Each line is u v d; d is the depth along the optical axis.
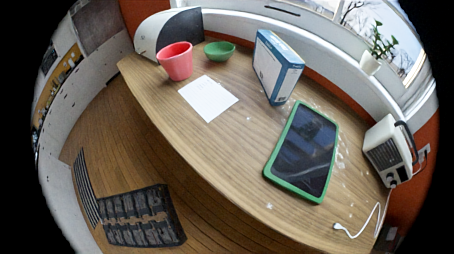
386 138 0.150
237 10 0.386
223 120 0.281
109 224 0.456
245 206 0.194
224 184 0.213
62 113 0.667
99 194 0.679
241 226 0.753
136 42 0.421
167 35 0.338
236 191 0.207
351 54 0.242
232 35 0.451
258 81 0.353
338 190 0.198
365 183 0.194
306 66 0.370
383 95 0.174
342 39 0.232
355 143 0.258
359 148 0.249
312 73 0.372
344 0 0.122
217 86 0.335
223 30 0.453
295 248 0.615
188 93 0.320
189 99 0.309
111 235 0.403
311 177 0.205
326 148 0.236
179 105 0.300
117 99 1.365
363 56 0.182
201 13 0.375
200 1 0.418
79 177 0.666
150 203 0.678
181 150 0.242
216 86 0.335
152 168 0.942
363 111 0.296
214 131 0.267
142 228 0.547
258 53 0.309
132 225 0.536
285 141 0.244
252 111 0.297
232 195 0.203
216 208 0.823
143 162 0.960
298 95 0.333
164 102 0.305
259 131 0.270
